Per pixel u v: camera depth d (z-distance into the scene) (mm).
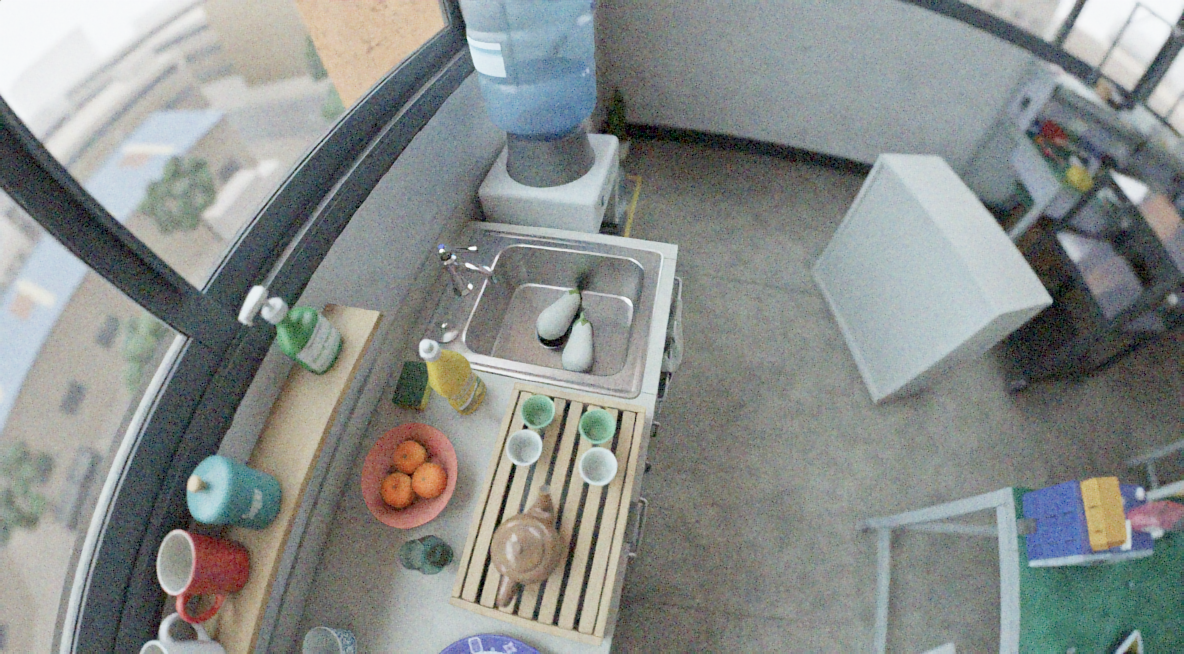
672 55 2010
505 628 568
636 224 2142
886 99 1863
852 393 1624
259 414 487
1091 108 1148
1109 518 456
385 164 670
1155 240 743
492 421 743
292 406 509
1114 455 1329
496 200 982
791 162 2415
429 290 896
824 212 2177
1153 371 1534
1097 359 1618
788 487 1450
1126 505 494
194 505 341
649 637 1220
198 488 336
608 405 699
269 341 492
